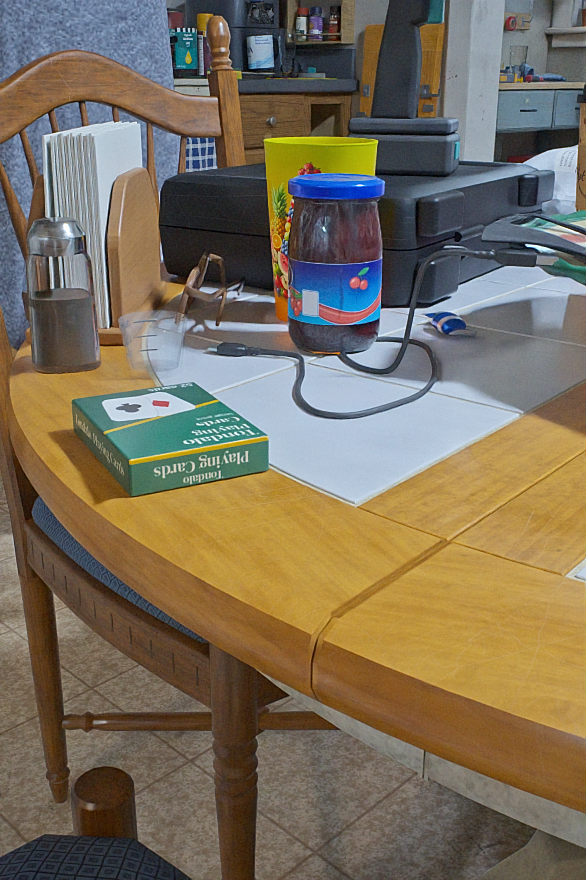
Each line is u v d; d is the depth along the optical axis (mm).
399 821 1280
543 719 275
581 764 268
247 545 368
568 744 270
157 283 762
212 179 805
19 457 501
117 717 1257
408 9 822
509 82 4102
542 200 907
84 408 463
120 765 1382
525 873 869
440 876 1193
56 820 1279
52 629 1192
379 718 304
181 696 1535
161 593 369
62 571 1038
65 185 604
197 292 651
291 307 621
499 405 526
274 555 361
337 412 504
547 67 4812
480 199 817
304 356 617
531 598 332
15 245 1561
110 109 1568
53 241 551
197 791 1332
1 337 1067
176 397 479
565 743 271
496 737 280
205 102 1261
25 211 1563
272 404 526
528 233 598
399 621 318
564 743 271
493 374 581
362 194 581
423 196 719
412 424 497
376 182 589
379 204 721
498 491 417
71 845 591
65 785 1299
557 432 487
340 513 396
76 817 625
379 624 316
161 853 1226
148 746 1421
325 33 3327
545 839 871
